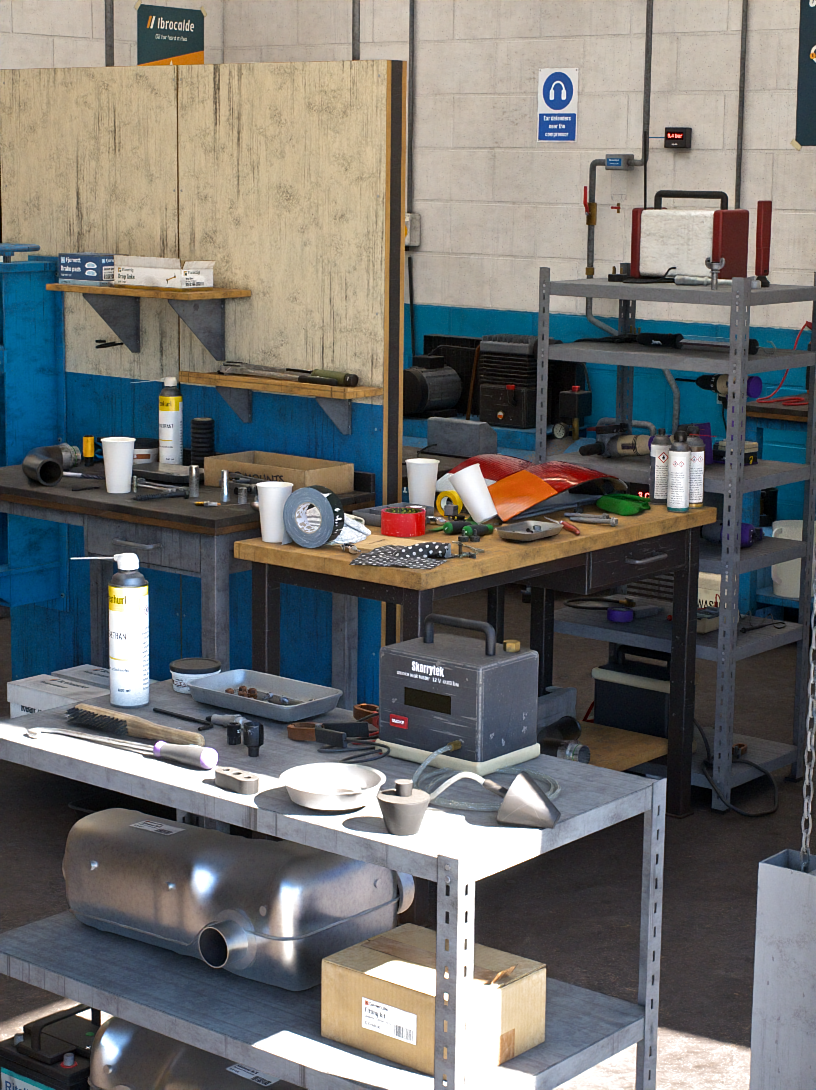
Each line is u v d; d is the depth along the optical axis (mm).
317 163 5546
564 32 8701
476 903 5099
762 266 5817
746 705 6993
